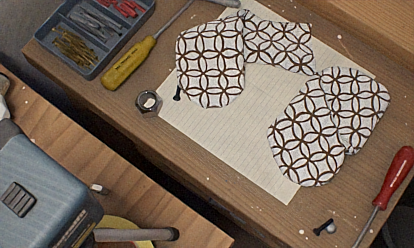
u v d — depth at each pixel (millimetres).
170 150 779
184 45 813
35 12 887
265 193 757
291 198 754
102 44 812
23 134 346
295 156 766
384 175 766
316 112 766
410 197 1419
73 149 643
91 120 1020
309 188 760
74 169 634
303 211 748
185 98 807
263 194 757
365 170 769
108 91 812
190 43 811
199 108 801
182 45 814
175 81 817
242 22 807
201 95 798
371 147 781
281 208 750
